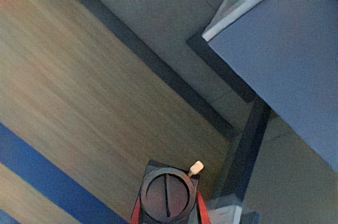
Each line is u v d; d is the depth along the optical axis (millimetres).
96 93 1153
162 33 1331
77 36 1192
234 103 1420
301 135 590
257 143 999
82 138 1068
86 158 1052
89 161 1054
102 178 1058
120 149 1128
